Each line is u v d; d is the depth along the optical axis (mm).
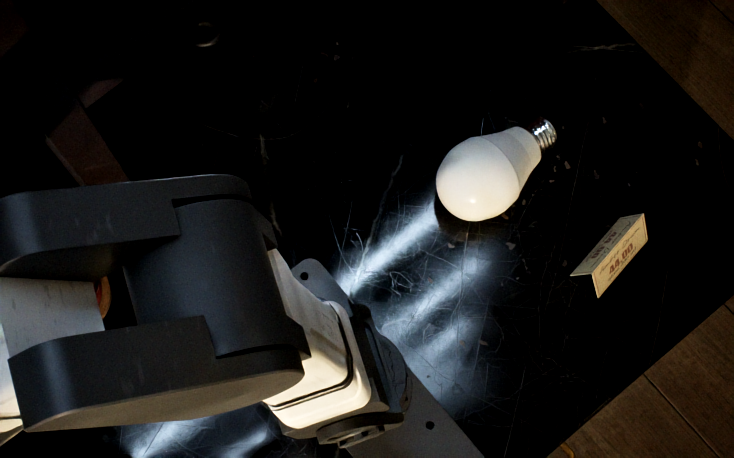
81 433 923
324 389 723
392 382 842
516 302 940
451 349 932
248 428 921
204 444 918
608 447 1748
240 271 538
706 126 973
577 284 942
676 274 942
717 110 1876
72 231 508
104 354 494
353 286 947
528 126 949
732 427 1750
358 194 966
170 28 595
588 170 966
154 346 505
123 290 951
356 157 974
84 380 486
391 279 947
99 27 588
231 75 996
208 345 517
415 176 969
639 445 1747
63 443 922
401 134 978
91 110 991
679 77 1892
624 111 978
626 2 1928
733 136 1865
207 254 535
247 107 988
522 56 993
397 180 968
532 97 983
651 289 939
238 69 997
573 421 915
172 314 531
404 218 960
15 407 502
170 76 997
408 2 1008
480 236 954
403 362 861
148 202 529
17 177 978
